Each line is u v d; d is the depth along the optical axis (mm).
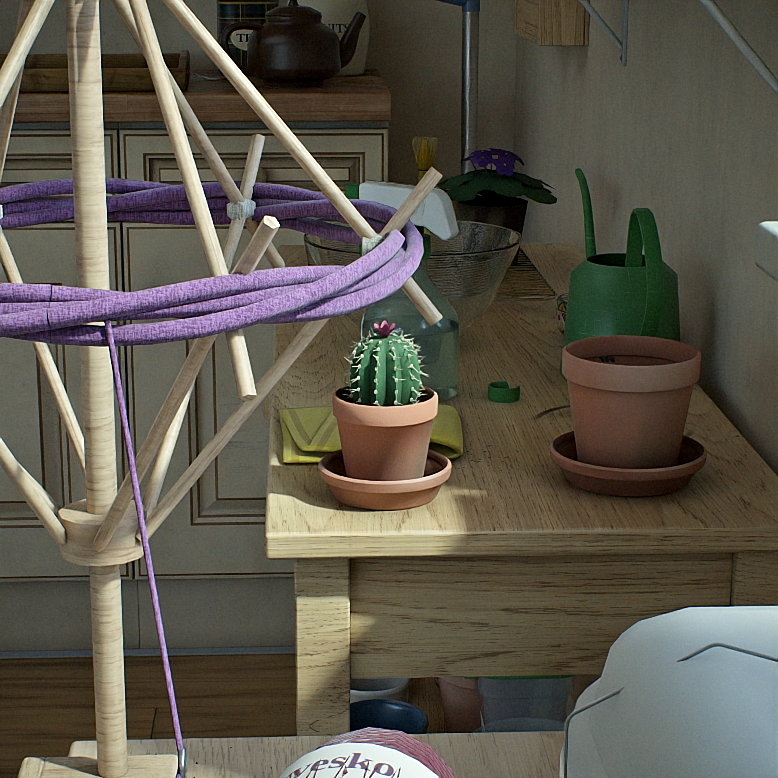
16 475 763
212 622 2910
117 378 652
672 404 1273
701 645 343
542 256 2194
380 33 3061
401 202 1508
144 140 2650
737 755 300
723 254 1596
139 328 657
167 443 840
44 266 2689
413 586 1253
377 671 1268
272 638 2922
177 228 2686
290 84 2712
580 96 2389
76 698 2758
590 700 368
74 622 2898
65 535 804
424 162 2182
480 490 1298
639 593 1263
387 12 3052
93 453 801
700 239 1686
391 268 740
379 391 1244
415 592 1254
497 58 3081
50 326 647
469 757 930
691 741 310
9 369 2727
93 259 779
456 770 915
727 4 1571
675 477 1274
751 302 1499
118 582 822
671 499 1278
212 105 2622
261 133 2658
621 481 1272
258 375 2749
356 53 2907
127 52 3048
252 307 670
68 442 2760
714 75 1623
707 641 344
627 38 2046
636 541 1221
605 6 2189
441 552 1216
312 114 2632
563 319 1740
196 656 2915
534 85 2849
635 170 2007
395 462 1251
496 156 3124
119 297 649
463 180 2010
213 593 2897
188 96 2618
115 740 837
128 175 2661
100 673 829
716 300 1625
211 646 2920
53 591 2883
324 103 2629
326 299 701
